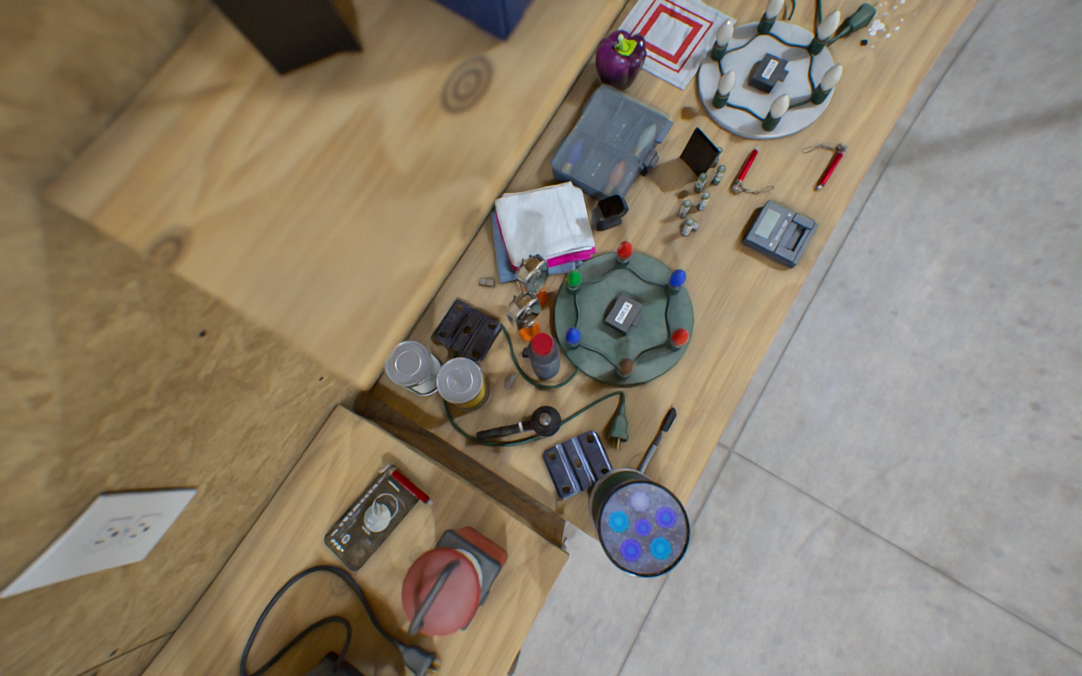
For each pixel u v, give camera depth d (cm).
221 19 43.1
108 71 40.2
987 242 181.8
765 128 109.6
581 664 159.4
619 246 98.6
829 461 168.6
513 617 84.7
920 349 175.0
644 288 104.0
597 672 158.8
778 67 110.9
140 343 52.8
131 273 48.3
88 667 75.3
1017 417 169.2
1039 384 171.1
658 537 76.1
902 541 162.7
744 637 158.9
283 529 89.7
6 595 57.4
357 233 38.4
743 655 157.9
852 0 117.0
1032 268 179.1
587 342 102.2
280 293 37.7
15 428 48.3
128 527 64.4
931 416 170.2
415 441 116.1
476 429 100.7
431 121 40.2
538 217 106.1
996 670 155.7
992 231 182.5
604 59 107.1
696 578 162.9
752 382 175.3
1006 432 168.3
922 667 155.9
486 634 84.4
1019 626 157.7
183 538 75.7
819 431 170.7
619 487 77.0
